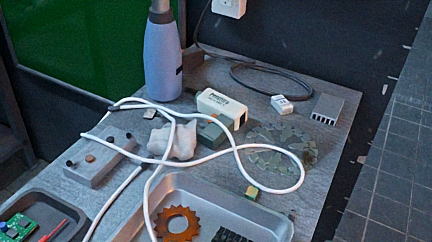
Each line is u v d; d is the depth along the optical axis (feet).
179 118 2.473
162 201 1.947
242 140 2.342
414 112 7.522
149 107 2.523
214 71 2.934
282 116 2.547
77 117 4.899
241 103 2.635
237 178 2.100
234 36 3.140
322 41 2.807
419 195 5.866
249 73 2.939
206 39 3.288
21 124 5.391
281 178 2.118
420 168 6.321
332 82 2.947
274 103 2.598
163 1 2.220
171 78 2.478
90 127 4.882
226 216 1.897
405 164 6.375
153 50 2.351
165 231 1.789
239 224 1.865
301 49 2.920
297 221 1.901
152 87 2.520
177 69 2.465
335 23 2.691
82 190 1.979
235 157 2.189
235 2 2.824
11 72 5.065
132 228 1.771
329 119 2.550
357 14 2.588
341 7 2.612
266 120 2.505
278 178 2.116
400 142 6.801
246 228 1.849
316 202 2.001
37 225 1.784
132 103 2.569
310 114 2.581
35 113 5.348
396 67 2.656
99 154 2.083
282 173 2.138
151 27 2.294
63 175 2.050
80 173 1.971
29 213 1.849
